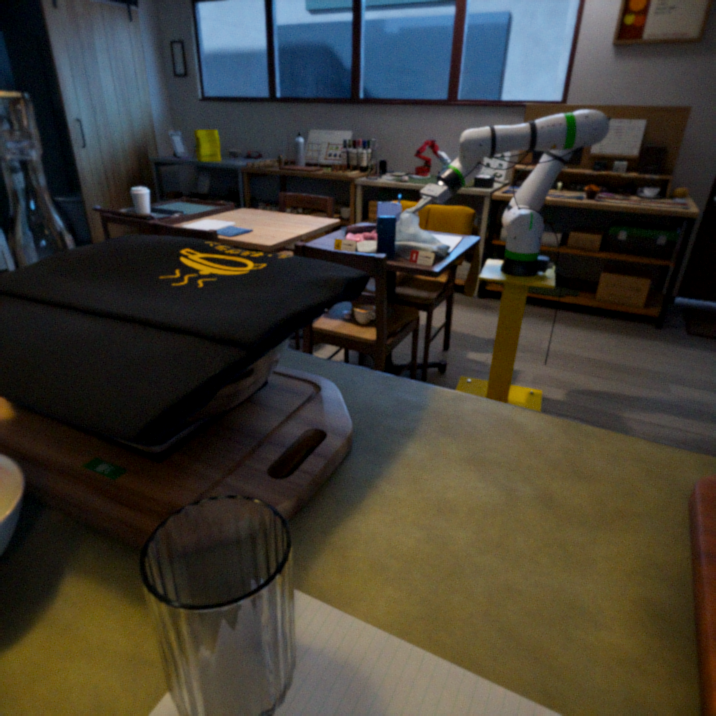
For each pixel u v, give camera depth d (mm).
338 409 478
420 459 445
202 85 4913
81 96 4261
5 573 330
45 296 388
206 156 4491
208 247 515
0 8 5096
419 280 2703
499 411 518
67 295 390
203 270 467
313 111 4473
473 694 267
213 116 4959
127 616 304
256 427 449
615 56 3366
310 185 4773
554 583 330
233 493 372
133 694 264
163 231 2234
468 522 378
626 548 358
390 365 2583
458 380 2653
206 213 2884
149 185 5072
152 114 4922
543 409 2411
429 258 1995
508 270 2098
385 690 268
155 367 291
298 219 2761
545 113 3638
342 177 3901
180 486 378
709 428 2291
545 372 2755
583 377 2711
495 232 3908
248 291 407
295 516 380
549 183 2114
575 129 1839
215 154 4502
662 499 404
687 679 276
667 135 3370
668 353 2998
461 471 431
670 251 3185
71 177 5638
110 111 4524
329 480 417
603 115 1835
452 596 320
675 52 3222
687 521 383
